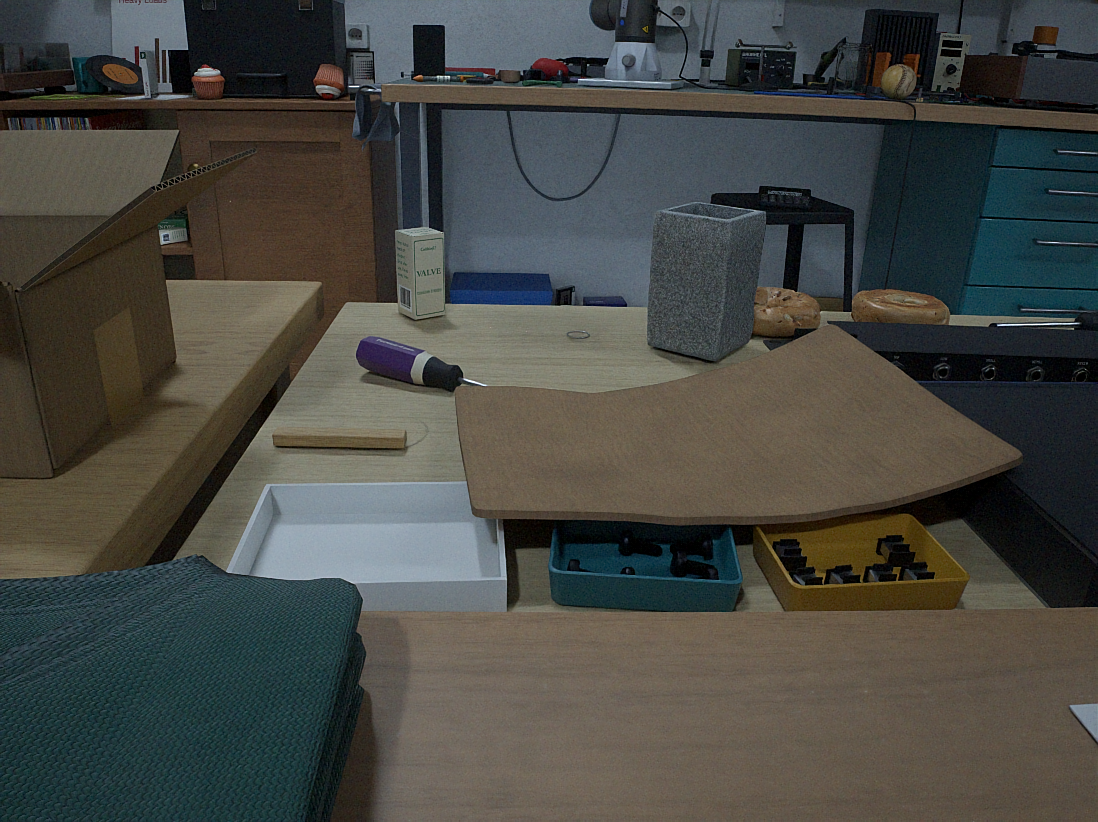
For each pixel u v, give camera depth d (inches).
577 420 21.51
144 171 22.32
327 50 78.73
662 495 17.13
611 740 9.85
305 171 79.84
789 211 75.16
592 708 10.33
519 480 17.01
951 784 9.29
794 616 12.14
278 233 82.09
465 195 98.23
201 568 11.13
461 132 95.41
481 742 9.76
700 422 21.04
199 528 16.81
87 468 17.33
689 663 11.15
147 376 21.07
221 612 9.78
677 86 73.78
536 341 28.20
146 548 16.51
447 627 11.71
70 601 10.45
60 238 21.56
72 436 17.39
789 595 14.44
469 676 10.80
